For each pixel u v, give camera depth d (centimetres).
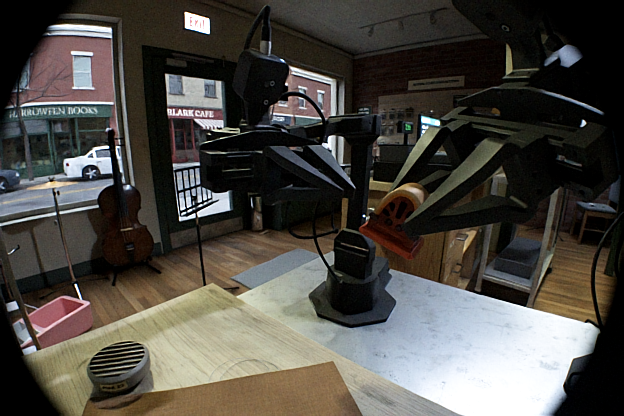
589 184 12.0
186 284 228.2
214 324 42.9
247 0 290.3
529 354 47.5
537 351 47.9
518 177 14.7
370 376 32.6
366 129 52.5
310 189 23.2
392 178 133.2
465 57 385.8
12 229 187.6
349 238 64.9
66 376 29.9
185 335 40.1
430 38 399.4
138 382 29.6
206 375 32.7
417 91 443.7
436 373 45.6
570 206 336.1
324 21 351.5
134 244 242.0
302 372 32.9
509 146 13.7
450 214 16.9
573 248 286.2
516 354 48.0
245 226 374.4
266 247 310.7
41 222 205.4
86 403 26.1
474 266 229.4
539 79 15.3
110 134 225.2
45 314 154.3
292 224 389.2
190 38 276.8
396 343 53.9
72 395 27.2
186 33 272.3
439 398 40.5
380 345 53.5
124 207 229.4
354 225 64.2
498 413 36.2
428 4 292.4
